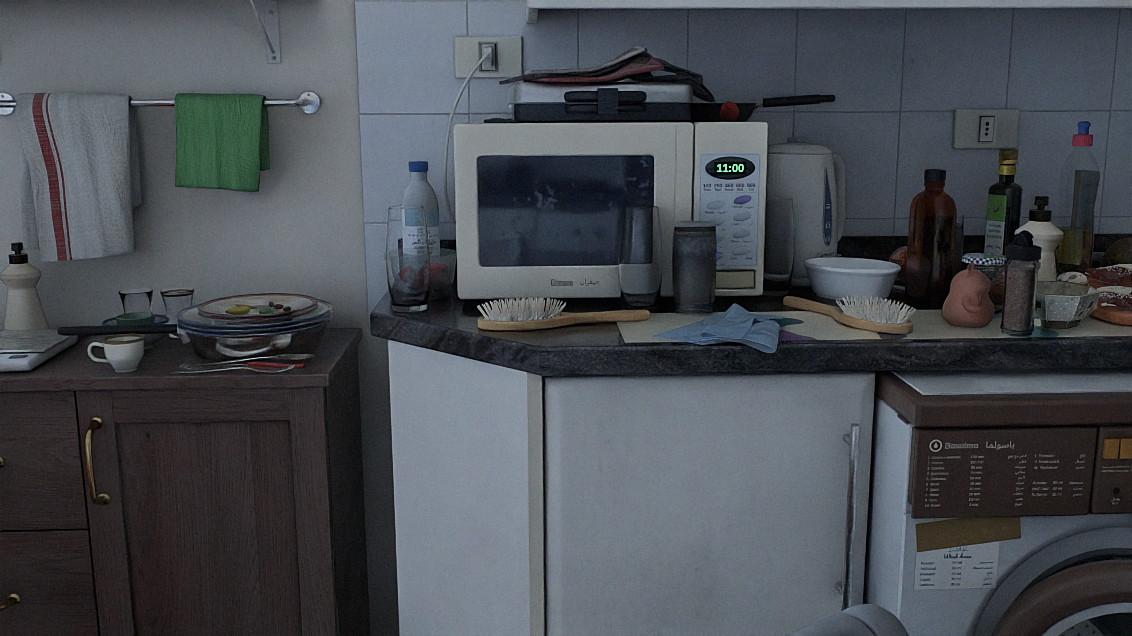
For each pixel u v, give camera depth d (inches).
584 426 56.27
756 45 75.78
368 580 83.06
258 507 67.15
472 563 62.67
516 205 64.33
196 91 75.14
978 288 57.93
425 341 60.66
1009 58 76.74
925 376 55.91
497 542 60.88
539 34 75.02
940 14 75.87
